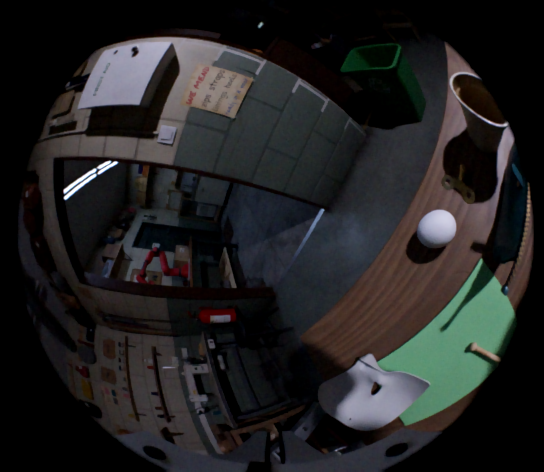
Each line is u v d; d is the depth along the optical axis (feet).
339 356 0.757
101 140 1.215
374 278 0.703
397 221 2.566
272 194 6.772
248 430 2.108
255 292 5.434
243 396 4.156
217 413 2.860
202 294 4.424
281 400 4.096
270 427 2.531
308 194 3.657
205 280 8.608
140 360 3.393
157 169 10.183
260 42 4.298
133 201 10.494
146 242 8.752
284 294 5.290
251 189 8.840
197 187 11.116
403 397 0.301
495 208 0.172
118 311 3.299
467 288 0.273
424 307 0.449
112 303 3.029
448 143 0.351
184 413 2.519
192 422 2.310
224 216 13.138
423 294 0.470
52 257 1.164
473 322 0.196
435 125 1.569
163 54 0.708
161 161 2.060
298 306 4.638
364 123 3.174
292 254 5.216
